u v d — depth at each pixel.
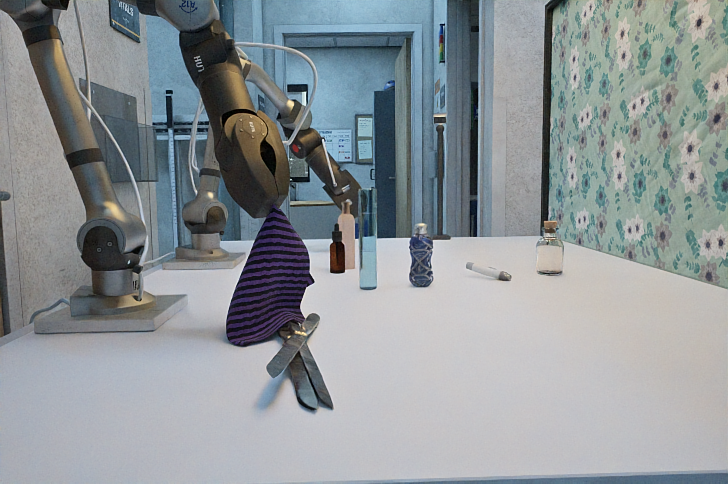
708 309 0.835
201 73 0.766
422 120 3.962
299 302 0.781
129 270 0.800
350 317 0.812
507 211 2.157
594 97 1.493
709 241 1.026
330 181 1.488
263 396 0.521
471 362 0.610
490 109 2.151
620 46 1.347
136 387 0.548
